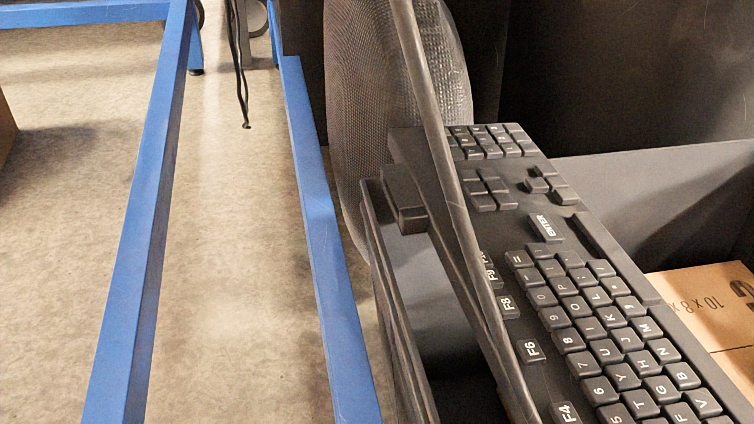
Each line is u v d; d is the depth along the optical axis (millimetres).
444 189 154
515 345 374
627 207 625
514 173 533
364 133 700
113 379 510
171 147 853
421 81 138
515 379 186
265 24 1590
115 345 539
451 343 685
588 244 460
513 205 485
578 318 388
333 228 672
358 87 678
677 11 606
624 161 592
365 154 717
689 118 668
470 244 161
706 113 660
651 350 372
